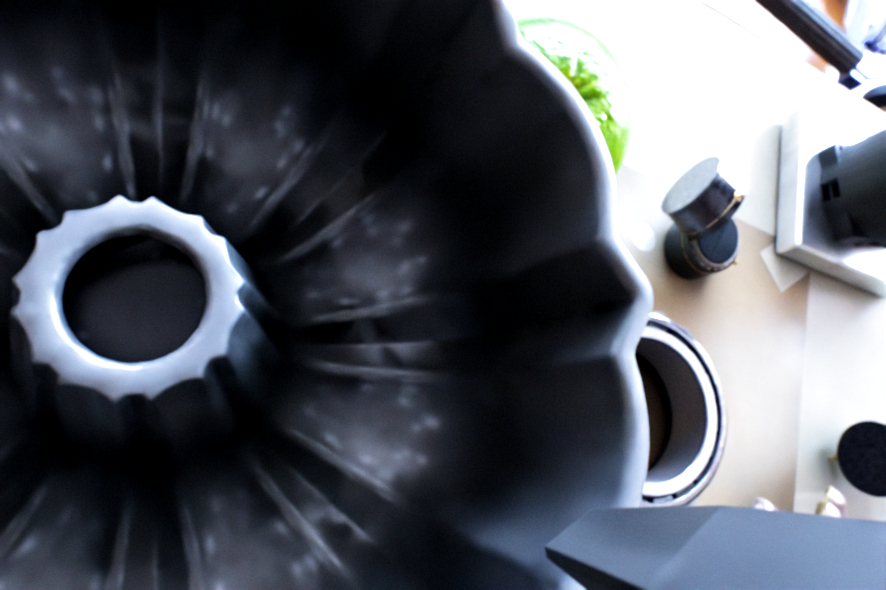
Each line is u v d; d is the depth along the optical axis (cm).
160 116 23.2
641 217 31.3
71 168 21.7
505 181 21.6
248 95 23.7
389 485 22.5
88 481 19.2
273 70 23.4
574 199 19.1
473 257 23.6
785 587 6.0
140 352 14.5
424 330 24.6
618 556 6.9
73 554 19.5
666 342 26.4
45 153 21.5
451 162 22.7
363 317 23.9
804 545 6.5
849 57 149.9
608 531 7.5
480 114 20.3
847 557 6.3
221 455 20.2
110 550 19.5
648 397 29.1
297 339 22.3
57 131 21.8
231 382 15.8
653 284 30.7
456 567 19.5
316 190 24.7
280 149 24.3
